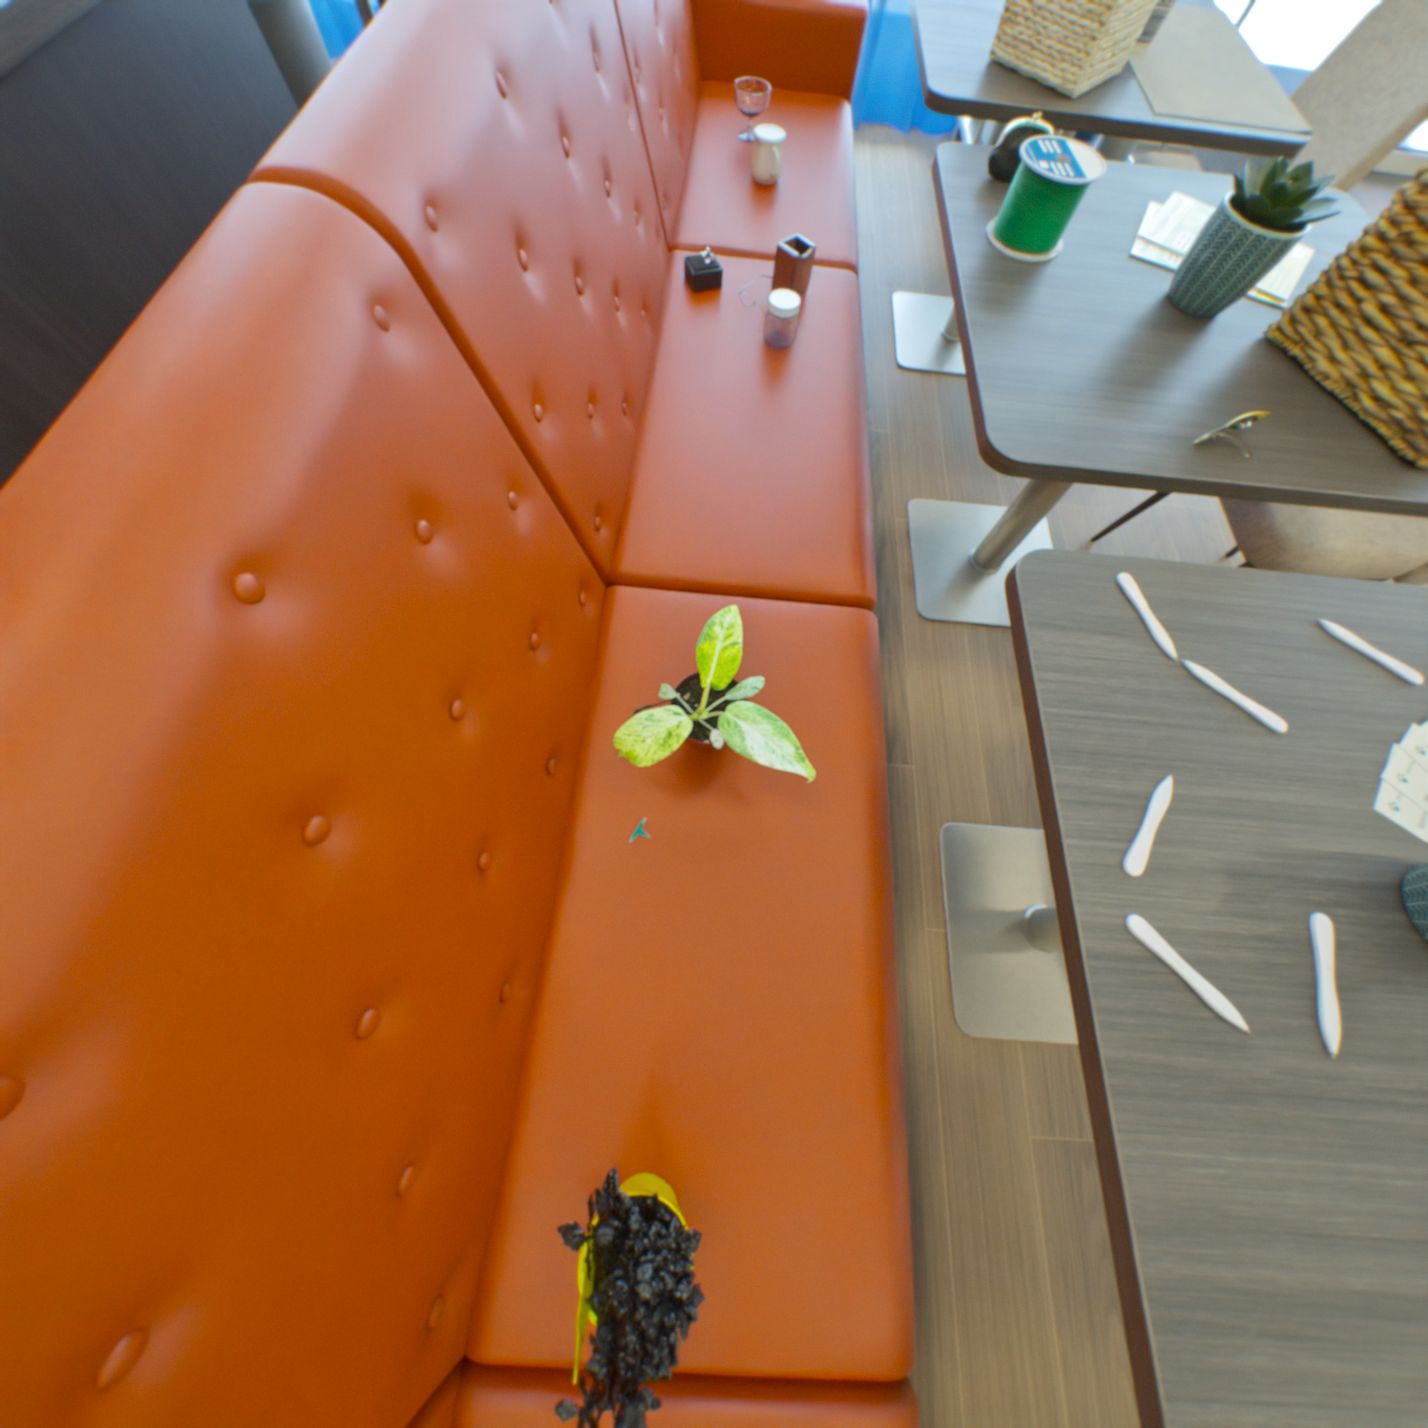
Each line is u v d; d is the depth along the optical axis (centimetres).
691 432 112.0
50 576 29.6
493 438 63.3
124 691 30.1
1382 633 65.3
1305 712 60.2
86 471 32.2
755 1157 65.2
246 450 36.8
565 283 80.3
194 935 32.5
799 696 89.8
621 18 105.1
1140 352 84.0
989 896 121.7
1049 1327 94.6
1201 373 83.0
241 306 39.1
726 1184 64.0
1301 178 76.7
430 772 52.1
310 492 40.2
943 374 193.4
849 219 148.4
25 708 27.5
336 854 42.5
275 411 38.6
